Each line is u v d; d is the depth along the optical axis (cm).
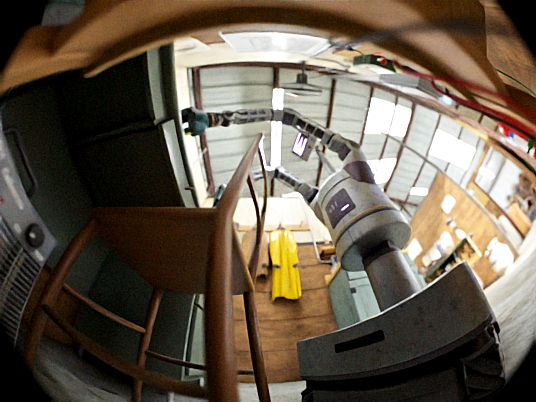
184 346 39.4
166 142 38.6
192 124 67.8
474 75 5.7
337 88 278.7
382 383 16.4
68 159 37.7
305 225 219.0
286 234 197.5
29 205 6.4
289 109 100.7
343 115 322.3
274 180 352.5
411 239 279.5
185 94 162.6
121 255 34.8
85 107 31.1
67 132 33.7
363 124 356.0
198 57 109.2
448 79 6.5
